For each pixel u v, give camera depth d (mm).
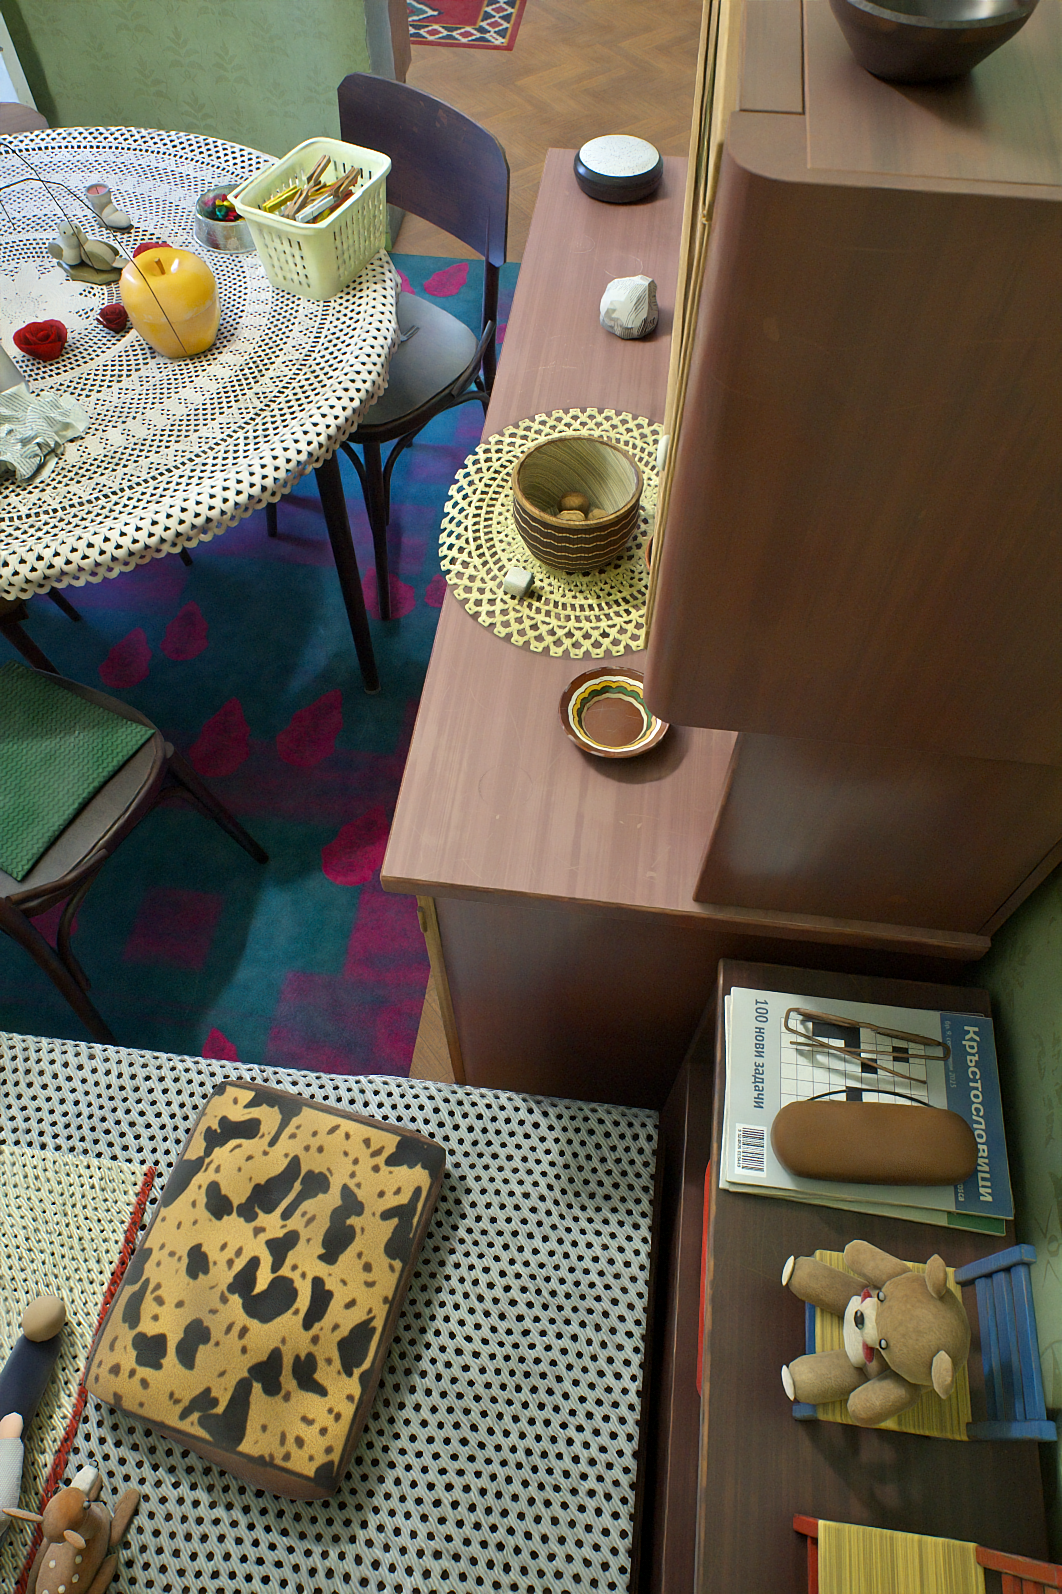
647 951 1009
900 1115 811
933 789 722
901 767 705
